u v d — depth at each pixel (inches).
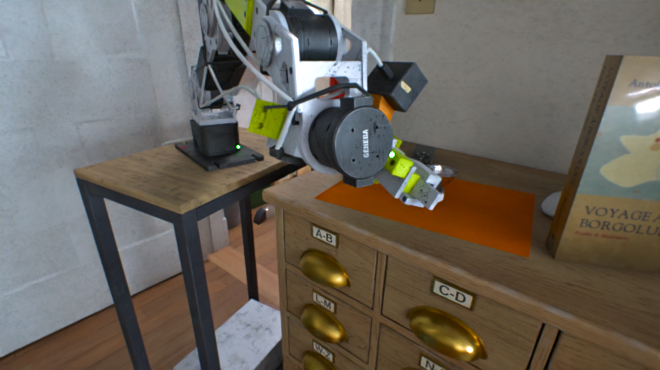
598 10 22.73
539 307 12.76
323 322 21.79
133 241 58.38
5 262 46.12
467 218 18.72
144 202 23.00
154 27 51.31
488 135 29.45
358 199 20.60
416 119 33.17
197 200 22.16
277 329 41.97
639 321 12.00
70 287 52.61
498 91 27.93
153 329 54.03
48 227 48.65
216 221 72.15
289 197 20.63
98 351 50.02
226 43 19.53
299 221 21.15
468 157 28.95
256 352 38.82
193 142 30.15
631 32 22.07
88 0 45.00
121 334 52.95
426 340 16.17
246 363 37.47
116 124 51.47
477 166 26.86
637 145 12.89
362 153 11.19
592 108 13.43
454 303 15.80
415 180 14.89
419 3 29.57
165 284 63.84
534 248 16.14
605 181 13.62
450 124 31.23
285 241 22.73
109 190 24.70
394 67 15.33
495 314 14.66
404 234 16.99
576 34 23.79
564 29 24.12
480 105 29.12
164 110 55.76
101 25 46.76
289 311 25.22
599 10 22.70
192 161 28.64
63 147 47.02
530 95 26.61
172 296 60.94
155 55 52.47
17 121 42.76
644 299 13.06
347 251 19.25
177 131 58.36
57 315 52.35
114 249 29.36
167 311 57.60
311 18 12.75
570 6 23.55
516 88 27.06
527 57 25.98
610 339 11.56
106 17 46.94
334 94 13.56
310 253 21.06
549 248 15.79
